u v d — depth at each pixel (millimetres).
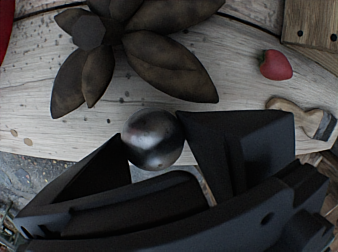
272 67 85
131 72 96
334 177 189
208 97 89
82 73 62
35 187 1321
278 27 87
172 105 112
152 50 59
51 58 80
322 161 229
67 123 107
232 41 92
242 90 113
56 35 73
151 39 58
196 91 82
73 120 106
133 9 52
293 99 124
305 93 123
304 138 160
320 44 52
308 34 58
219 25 86
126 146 83
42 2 57
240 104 119
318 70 110
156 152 79
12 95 84
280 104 111
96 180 56
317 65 106
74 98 74
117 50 87
